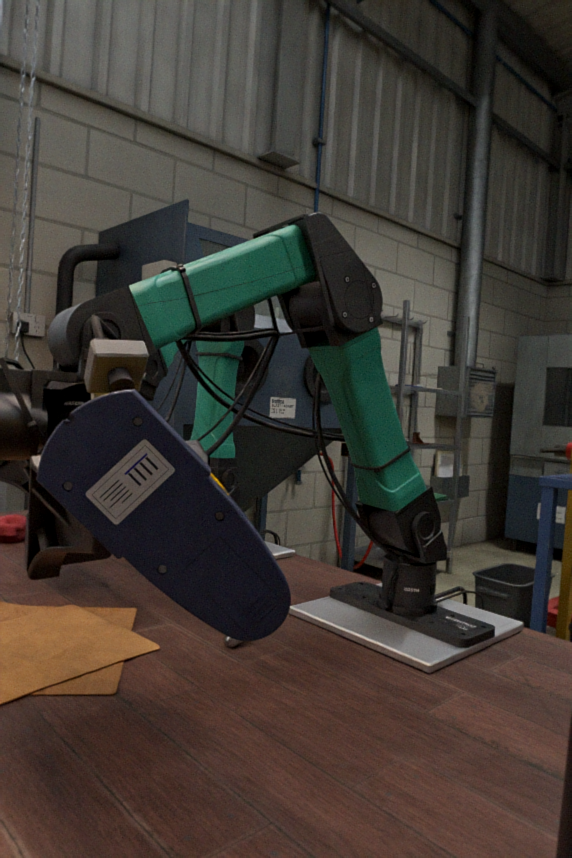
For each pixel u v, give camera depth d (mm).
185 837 340
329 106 3202
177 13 2552
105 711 473
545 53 4481
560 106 4914
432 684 556
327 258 565
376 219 3522
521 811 379
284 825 356
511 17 4115
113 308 471
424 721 488
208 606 334
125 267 2200
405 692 537
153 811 360
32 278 2224
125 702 489
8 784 375
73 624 640
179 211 1941
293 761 422
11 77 2118
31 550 407
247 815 363
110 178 2401
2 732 433
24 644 581
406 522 660
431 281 3939
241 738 447
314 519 3340
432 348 3996
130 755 416
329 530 3431
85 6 2281
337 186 3289
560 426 4035
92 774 392
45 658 554
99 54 2312
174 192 2605
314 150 3154
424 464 4025
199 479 327
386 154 3551
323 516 3388
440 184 3943
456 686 555
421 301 3878
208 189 2721
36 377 451
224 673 554
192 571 332
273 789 389
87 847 327
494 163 4343
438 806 381
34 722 449
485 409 4069
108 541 324
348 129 3317
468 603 3080
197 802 372
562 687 563
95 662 552
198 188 2684
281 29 2880
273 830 351
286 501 3186
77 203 2317
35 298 2236
